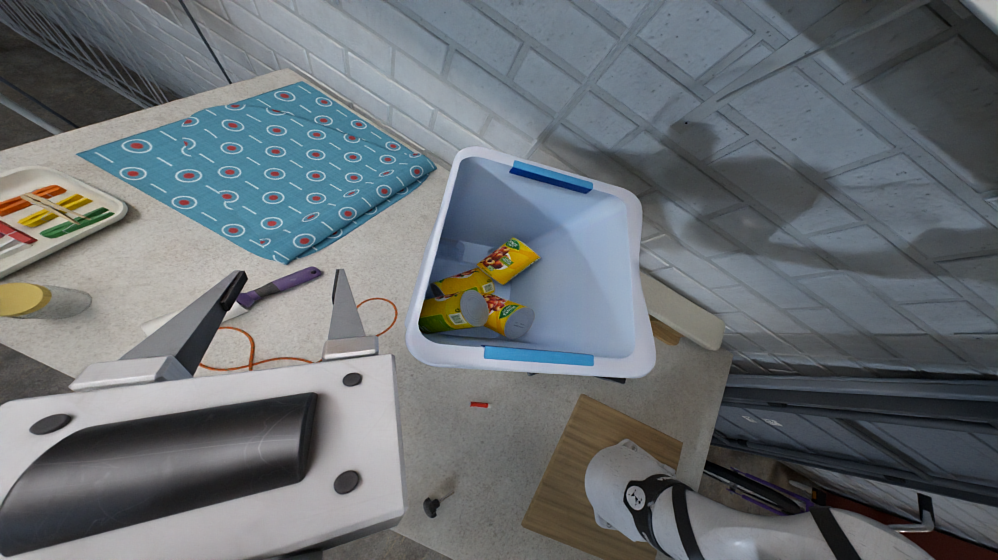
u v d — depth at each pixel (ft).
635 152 1.563
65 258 1.428
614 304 1.220
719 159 1.395
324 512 0.242
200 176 1.747
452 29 1.468
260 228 1.736
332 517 0.240
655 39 1.128
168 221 1.627
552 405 1.978
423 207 2.205
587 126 1.566
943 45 0.839
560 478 1.788
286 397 0.295
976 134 0.949
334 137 2.133
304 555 0.231
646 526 1.444
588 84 1.392
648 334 1.110
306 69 2.275
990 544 3.927
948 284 1.393
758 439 3.499
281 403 0.282
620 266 1.259
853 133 1.088
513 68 1.504
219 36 2.461
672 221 1.839
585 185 1.293
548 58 1.383
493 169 1.226
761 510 4.922
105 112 3.805
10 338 1.273
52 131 2.989
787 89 1.072
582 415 1.984
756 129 1.232
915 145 1.047
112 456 0.218
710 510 1.335
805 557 1.037
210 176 1.755
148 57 3.468
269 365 1.542
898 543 0.987
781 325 2.185
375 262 1.930
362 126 2.263
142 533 0.212
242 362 1.509
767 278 1.867
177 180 1.698
